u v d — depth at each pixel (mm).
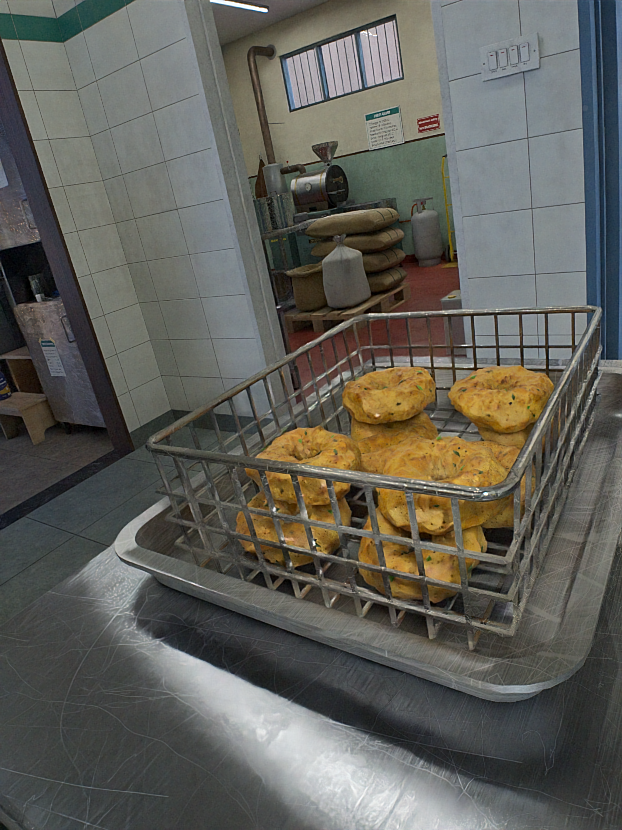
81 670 298
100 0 2188
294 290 4504
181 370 2882
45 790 233
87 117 2500
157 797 223
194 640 305
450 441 328
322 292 4514
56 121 2400
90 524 2242
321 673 268
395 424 475
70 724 265
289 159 7139
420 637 232
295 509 370
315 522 273
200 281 2543
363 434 447
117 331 2750
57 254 2520
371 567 265
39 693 287
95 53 2318
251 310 2446
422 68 5817
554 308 427
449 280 5409
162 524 374
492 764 210
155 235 2577
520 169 1633
